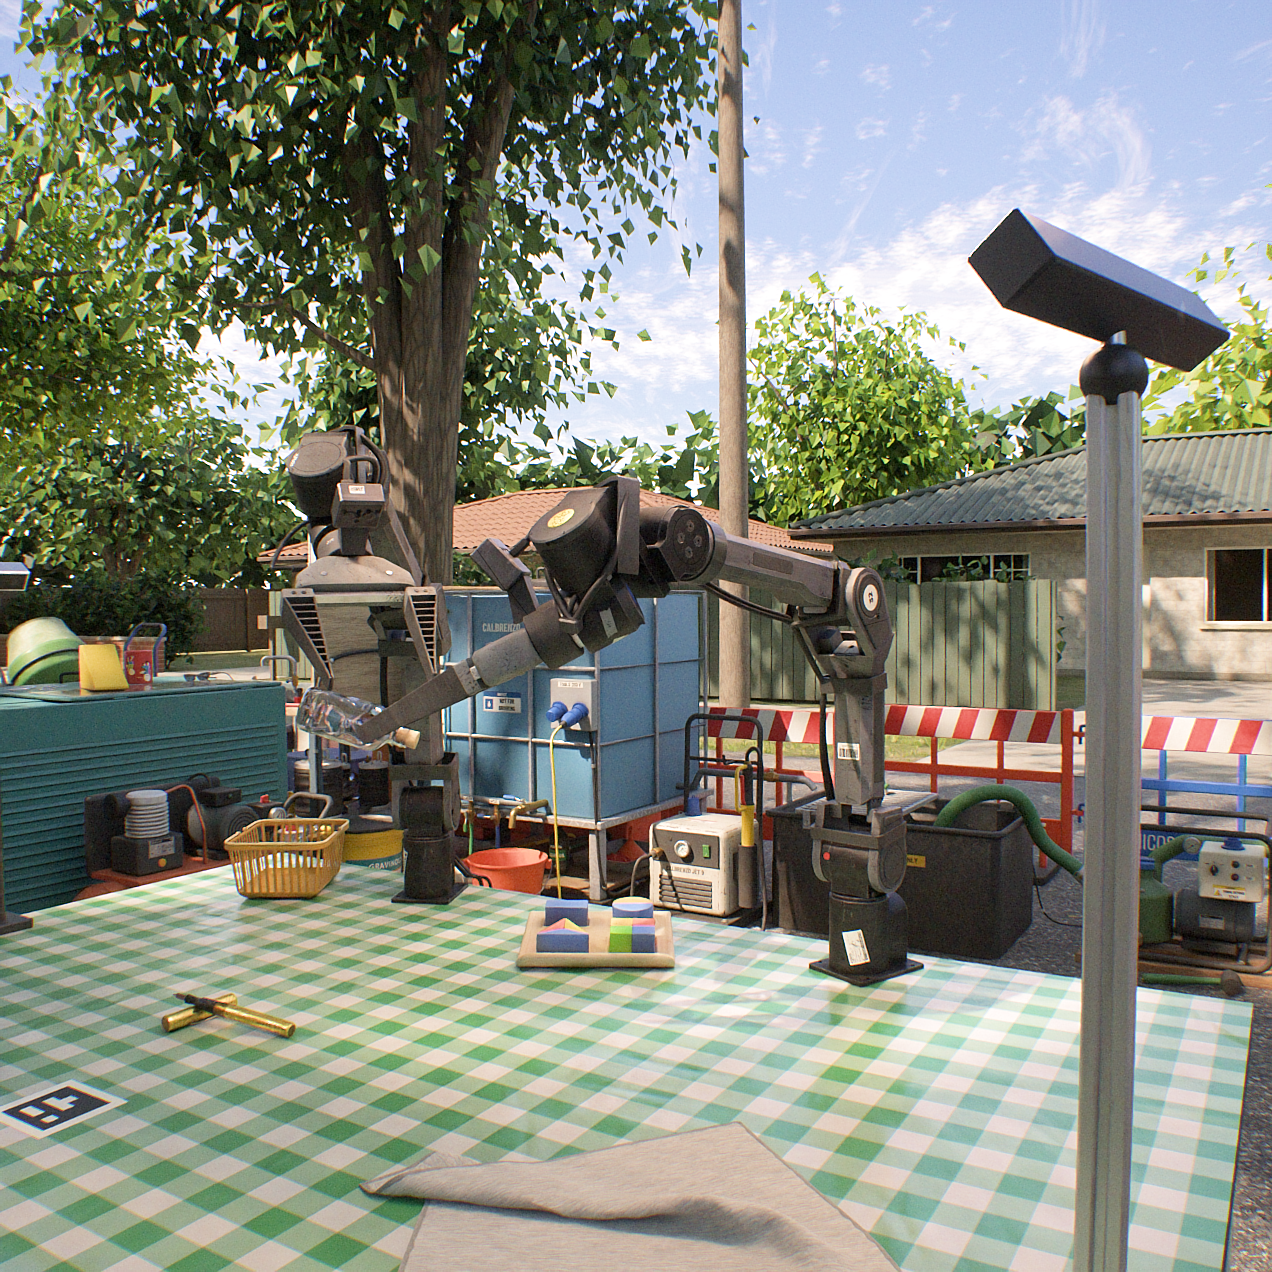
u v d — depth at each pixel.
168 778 3.692
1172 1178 0.745
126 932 1.342
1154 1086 0.892
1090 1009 0.457
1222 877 3.654
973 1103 0.871
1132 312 0.441
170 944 1.296
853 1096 0.889
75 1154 0.787
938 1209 0.716
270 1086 0.910
